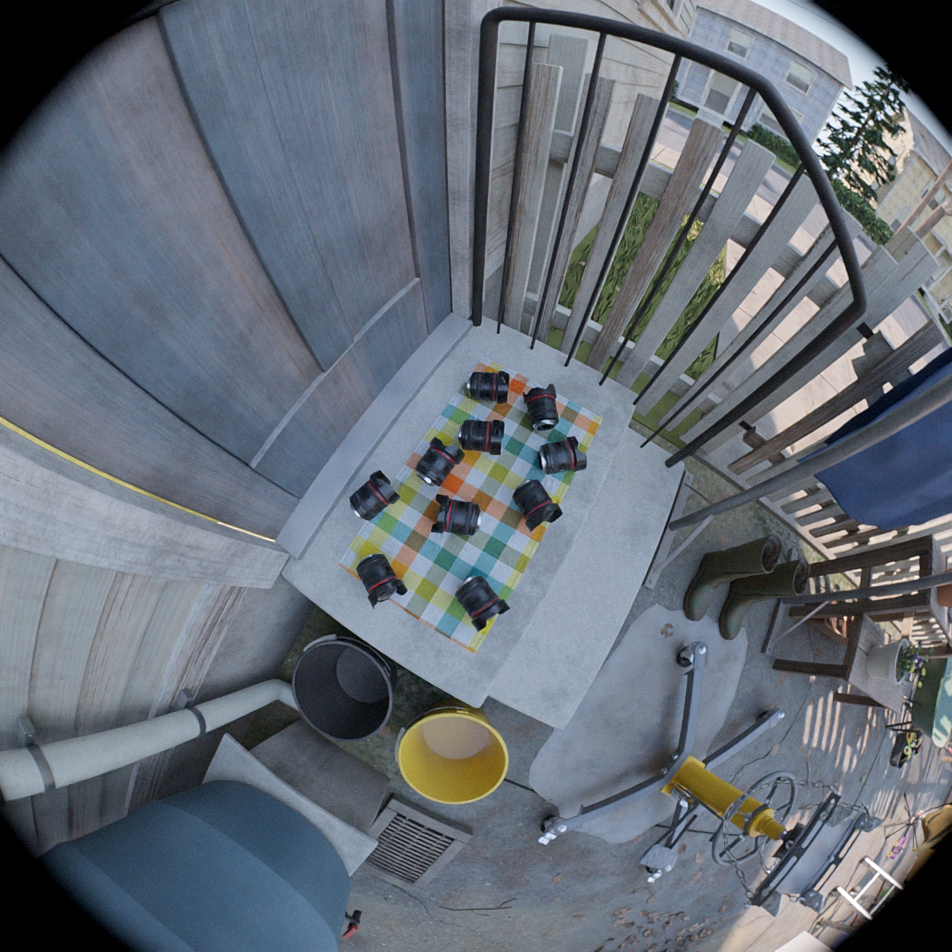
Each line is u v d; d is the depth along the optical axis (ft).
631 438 3.678
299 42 0.449
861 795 2.051
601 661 2.928
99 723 0.873
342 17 0.435
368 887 2.254
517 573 2.609
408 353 3.011
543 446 2.704
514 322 4.102
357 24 0.511
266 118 0.662
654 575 3.682
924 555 1.608
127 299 0.712
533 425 2.863
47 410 0.536
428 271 2.488
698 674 3.086
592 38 1.355
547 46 1.198
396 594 2.525
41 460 0.511
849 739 2.695
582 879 2.386
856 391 1.853
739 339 2.462
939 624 1.204
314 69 0.621
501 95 1.452
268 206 1.009
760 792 2.652
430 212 2.005
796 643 3.437
